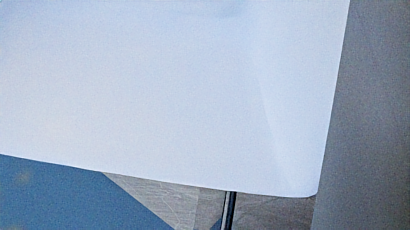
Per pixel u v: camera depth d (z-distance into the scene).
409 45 0.077
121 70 0.188
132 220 0.658
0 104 0.189
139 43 0.187
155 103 0.188
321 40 0.135
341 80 0.102
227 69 0.187
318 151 0.162
